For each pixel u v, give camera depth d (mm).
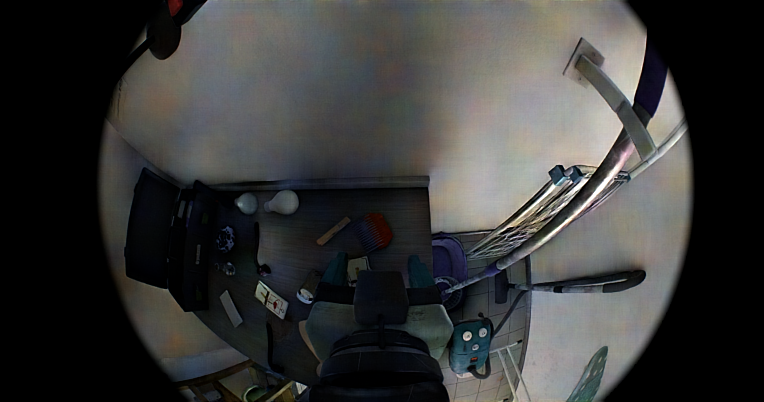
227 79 109
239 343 194
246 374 310
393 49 122
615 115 106
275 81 136
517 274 988
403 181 343
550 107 154
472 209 590
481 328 696
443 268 1058
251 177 344
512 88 145
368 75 148
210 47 61
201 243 276
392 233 330
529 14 61
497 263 311
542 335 572
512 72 126
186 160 228
